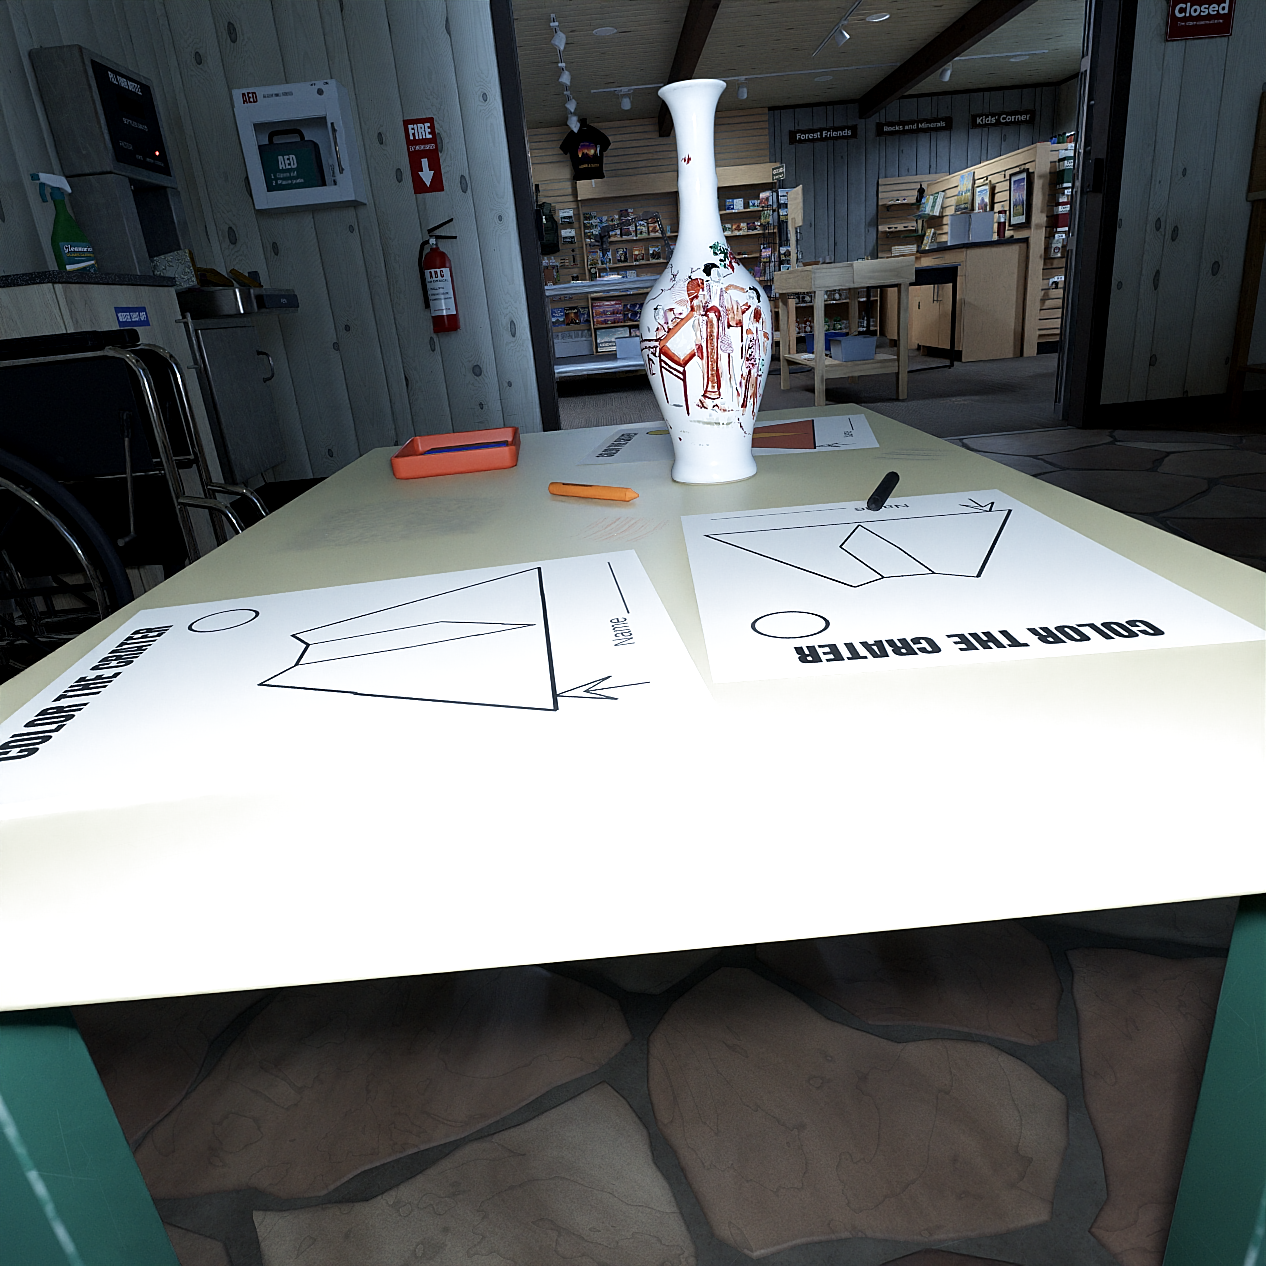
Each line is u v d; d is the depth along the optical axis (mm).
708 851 235
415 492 764
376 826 262
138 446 1509
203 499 1554
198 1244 716
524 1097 826
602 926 233
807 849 232
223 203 3385
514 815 261
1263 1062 322
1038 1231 670
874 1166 730
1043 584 405
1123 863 231
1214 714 280
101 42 2773
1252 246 3519
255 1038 924
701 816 251
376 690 346
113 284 2188
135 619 465
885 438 811
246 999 980
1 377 1460
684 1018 900
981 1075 803
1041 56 9063
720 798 259
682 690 319
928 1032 859
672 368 644
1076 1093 780
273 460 3132
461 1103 826
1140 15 3259
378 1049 896
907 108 10463
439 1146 788
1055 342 7060
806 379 6812
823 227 10910
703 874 229
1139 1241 653
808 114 10453
